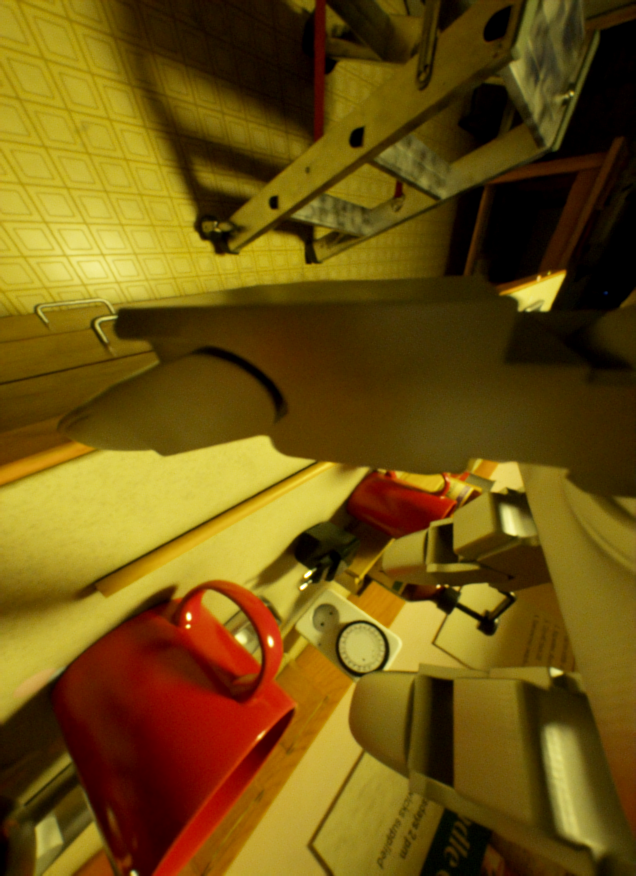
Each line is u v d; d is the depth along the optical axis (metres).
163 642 0.159
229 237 0.884
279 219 0.765
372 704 0.083
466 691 0.063
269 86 0.850
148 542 0.155
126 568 0.147
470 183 0.788
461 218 2.001
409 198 0.888
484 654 0.485
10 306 0.668
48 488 0.110
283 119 0.916
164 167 0.759
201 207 0.858
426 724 0.072
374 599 0.556
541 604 0.553
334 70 0.964
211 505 0.178
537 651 0.486
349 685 0.447
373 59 0.787
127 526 0.141
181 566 0.182
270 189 0.728
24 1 0.522
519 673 0.061
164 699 0.136
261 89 0.839
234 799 0.150
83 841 0.240
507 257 3.062
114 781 0.118
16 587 0.117
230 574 0.227
